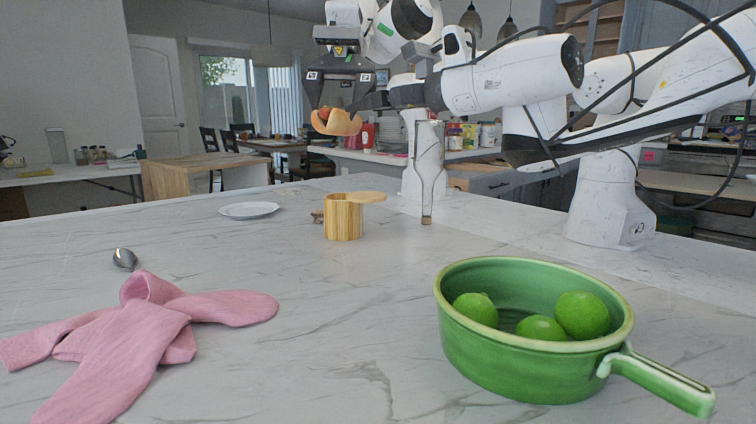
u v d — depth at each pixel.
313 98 0.715
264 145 4.395
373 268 0.704
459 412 0.375
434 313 0.553
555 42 0.485
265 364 0.441
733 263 0.745
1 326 0.512
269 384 0.410
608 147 0.549
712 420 0.368
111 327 0.445
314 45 7.406
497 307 0.553
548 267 0.534
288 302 0.580
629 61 0.703
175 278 0.657
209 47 6.126
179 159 2.541
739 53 0.424
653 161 3.364
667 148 3.255
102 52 3.182
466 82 0.544
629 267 0.722
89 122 3.216
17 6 2.794
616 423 0.363
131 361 0.419
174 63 5.020
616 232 0.807
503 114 0.619
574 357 0.357
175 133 5.202
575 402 0.384
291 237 0.865
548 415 0.372
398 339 0.491
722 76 0.465
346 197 0.898
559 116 0.574
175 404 0.381
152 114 4.968
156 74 4.909
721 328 0.522
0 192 2.913
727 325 0.529
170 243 0.821
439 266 0.716
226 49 6.310
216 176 6.603
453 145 2.525
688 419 0.369
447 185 1.247
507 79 0.514
